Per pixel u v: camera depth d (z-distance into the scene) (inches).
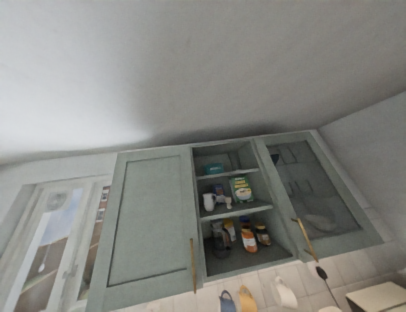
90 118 18.57
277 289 22.27
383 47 13.64
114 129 22.88
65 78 11.86
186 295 22.21
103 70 11.63
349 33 11.55
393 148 26.81
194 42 10.39
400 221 27.00
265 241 20.63
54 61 10.28
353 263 25.39
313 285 23.55
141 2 7.72
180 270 15.62
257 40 10.97
